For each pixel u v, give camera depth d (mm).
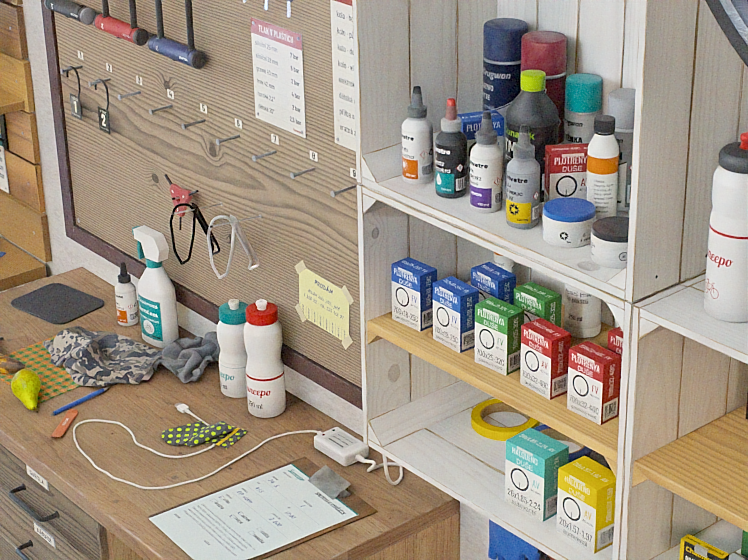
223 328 3206
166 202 3402
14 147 3900
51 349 3436
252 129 3072
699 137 2025
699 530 2288
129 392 3288
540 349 2262
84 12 3364
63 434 3145
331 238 2973
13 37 3735
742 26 1465
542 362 2266
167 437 3116
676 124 1988
